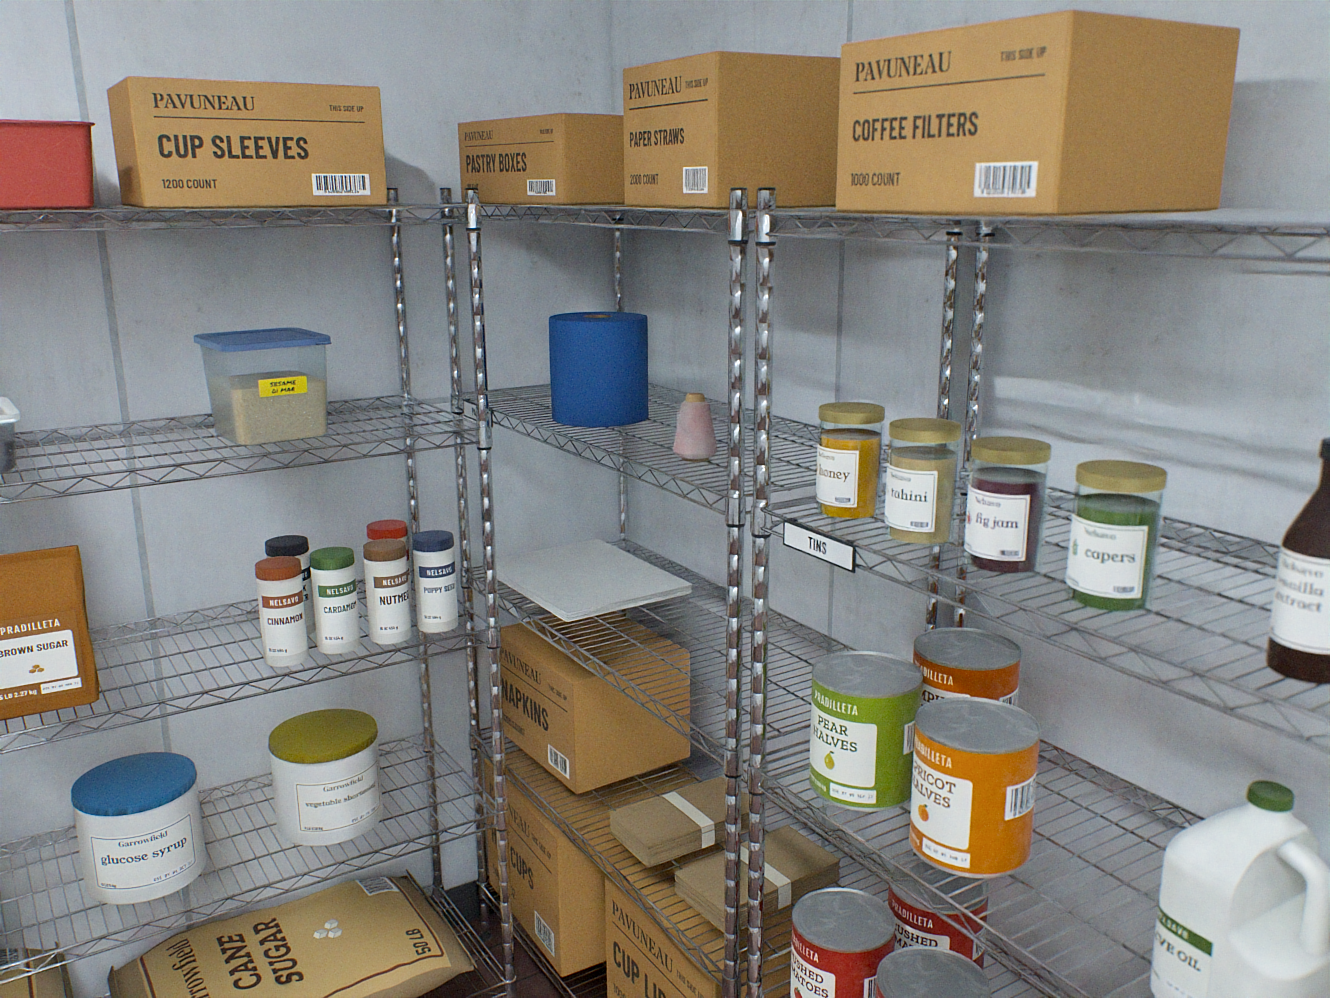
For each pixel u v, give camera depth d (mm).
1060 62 1193
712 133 1725
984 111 1279
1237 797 1617
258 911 2621
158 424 2363
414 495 2638
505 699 2746
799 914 1809
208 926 2560
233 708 2572
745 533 2530
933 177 1352
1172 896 1226
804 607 2389
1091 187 1248
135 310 2295
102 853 2114
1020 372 1827
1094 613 1775
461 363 2682
